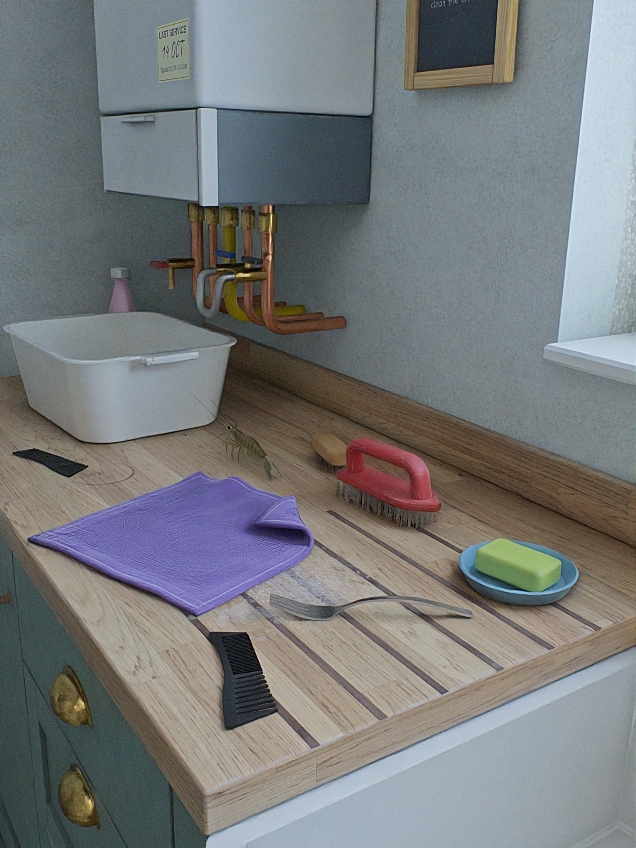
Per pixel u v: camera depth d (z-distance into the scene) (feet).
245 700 2.273
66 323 5.065
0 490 3.671
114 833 2.947
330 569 3.032
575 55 3.229
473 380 3.967
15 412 4.773
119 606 2.752
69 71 5.331
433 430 4.164
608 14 3.183
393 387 4.492
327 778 2.170
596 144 3.329
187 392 4.435
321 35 3.994
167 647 2.529
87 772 3.144
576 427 3.492
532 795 2.618
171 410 4.418
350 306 4.713
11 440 4.309
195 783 1.995
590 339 3.560
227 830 2.029
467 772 2.405
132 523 3.339
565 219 3.383
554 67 3.319
